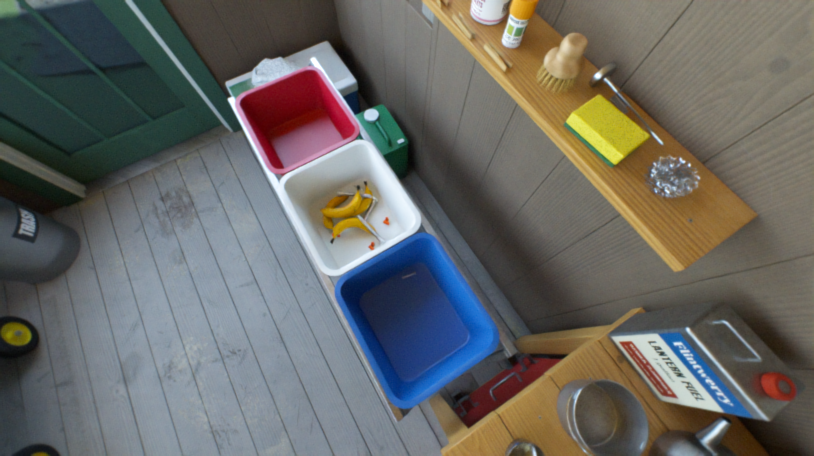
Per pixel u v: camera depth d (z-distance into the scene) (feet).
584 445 1.988
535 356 4.898
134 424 4.546
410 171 6.078
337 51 6.167
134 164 6.086
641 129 1.652
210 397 4.675
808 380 1.782
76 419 4.565
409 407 2.604
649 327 2.058
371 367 2.726
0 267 4.550
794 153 1.375
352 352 4.907
